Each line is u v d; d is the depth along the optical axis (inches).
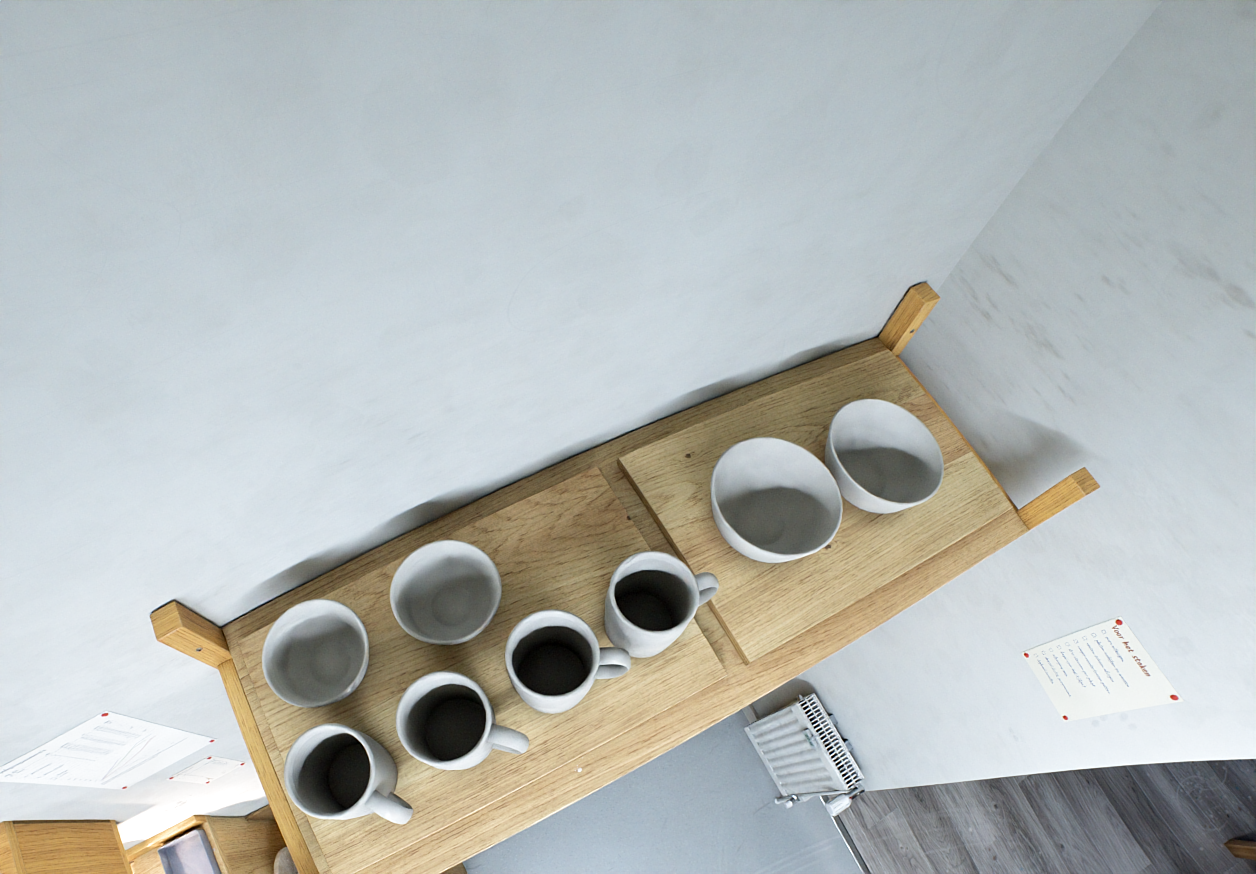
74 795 33.97
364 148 11.64
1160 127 20.44
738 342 26.78
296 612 23.94
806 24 13.63
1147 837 87.43
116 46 8.71
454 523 28.15
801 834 86.96
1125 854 86.60
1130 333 23.45
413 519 27.51
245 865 56.09
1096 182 22.29
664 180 16.20
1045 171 23.48
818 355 31.64
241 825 59.63
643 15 11.76
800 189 18.89
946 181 21.99
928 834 87.17
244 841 58.48
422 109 11.46
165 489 17.61
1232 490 22.87
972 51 16.93
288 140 10.79
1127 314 23.25
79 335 12.00
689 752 89.93
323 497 22.58
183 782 42.47
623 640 23.71
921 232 24.58
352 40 9.89
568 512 27.66
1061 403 27.41
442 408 21.51
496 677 25.53
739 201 18.27
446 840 24.37
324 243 13.24
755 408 29.62
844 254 23.66
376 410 19.82
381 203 13.02
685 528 27.61
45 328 11.52
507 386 22.19
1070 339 25.60
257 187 11.28
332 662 25.12
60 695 24.02
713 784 88.73
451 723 24.65
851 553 27.56
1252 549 23.17
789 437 29.21
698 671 25.82
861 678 58.46
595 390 25.22
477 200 14.19
